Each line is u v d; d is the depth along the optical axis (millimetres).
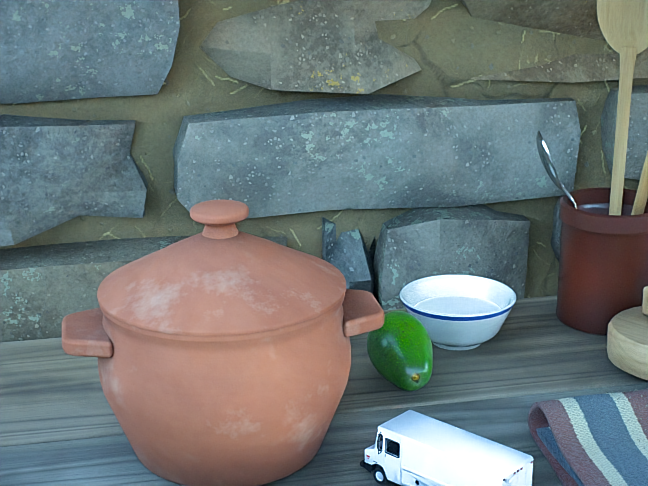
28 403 1069
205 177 1250
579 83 1343
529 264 1399
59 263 1240
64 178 1229
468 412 1042
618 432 946
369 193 1304
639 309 1171
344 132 1246
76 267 1240
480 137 1293
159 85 1238
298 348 884
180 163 1239
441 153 1283
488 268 1333
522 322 1230
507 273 1353
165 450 903
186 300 877
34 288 1242
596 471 897
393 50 1287
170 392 872
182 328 859
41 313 1257
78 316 947
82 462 967
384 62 1272
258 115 1242
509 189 1327
